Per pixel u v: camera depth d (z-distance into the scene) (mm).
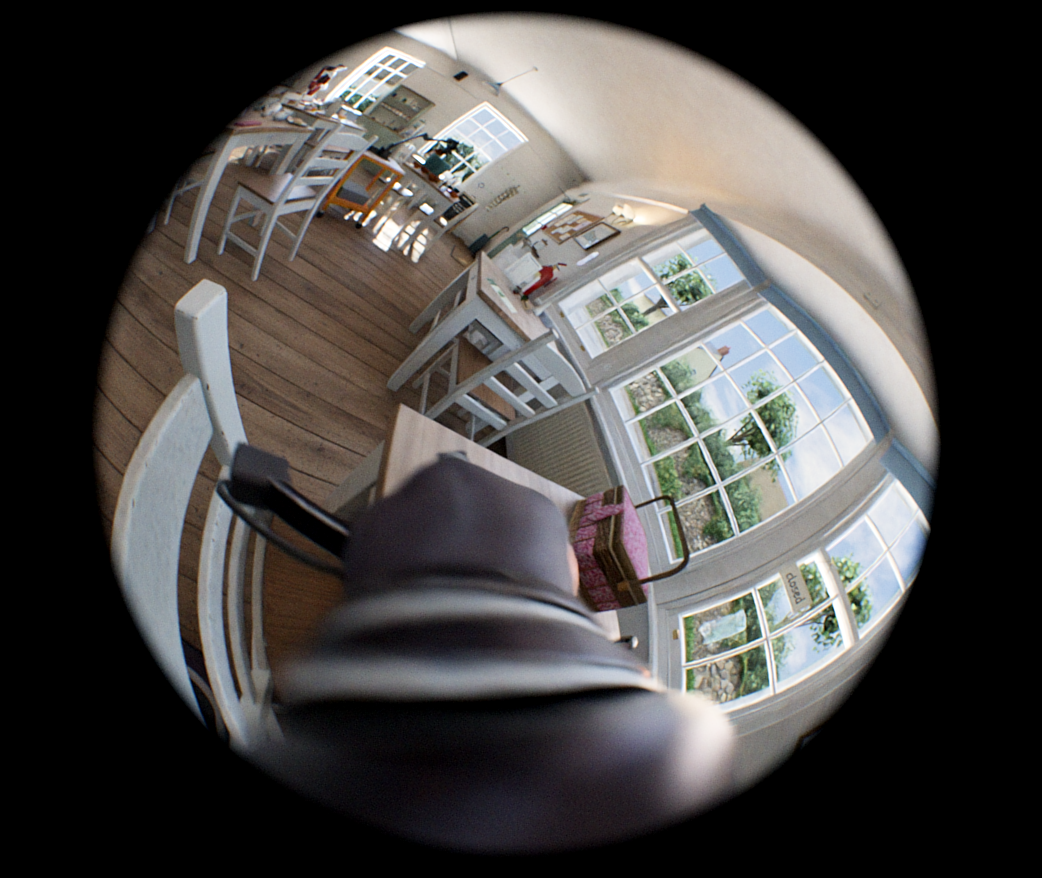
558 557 61
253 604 189
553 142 2212
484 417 1148
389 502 67
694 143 542
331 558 360
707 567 807
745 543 734
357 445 956
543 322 1538
